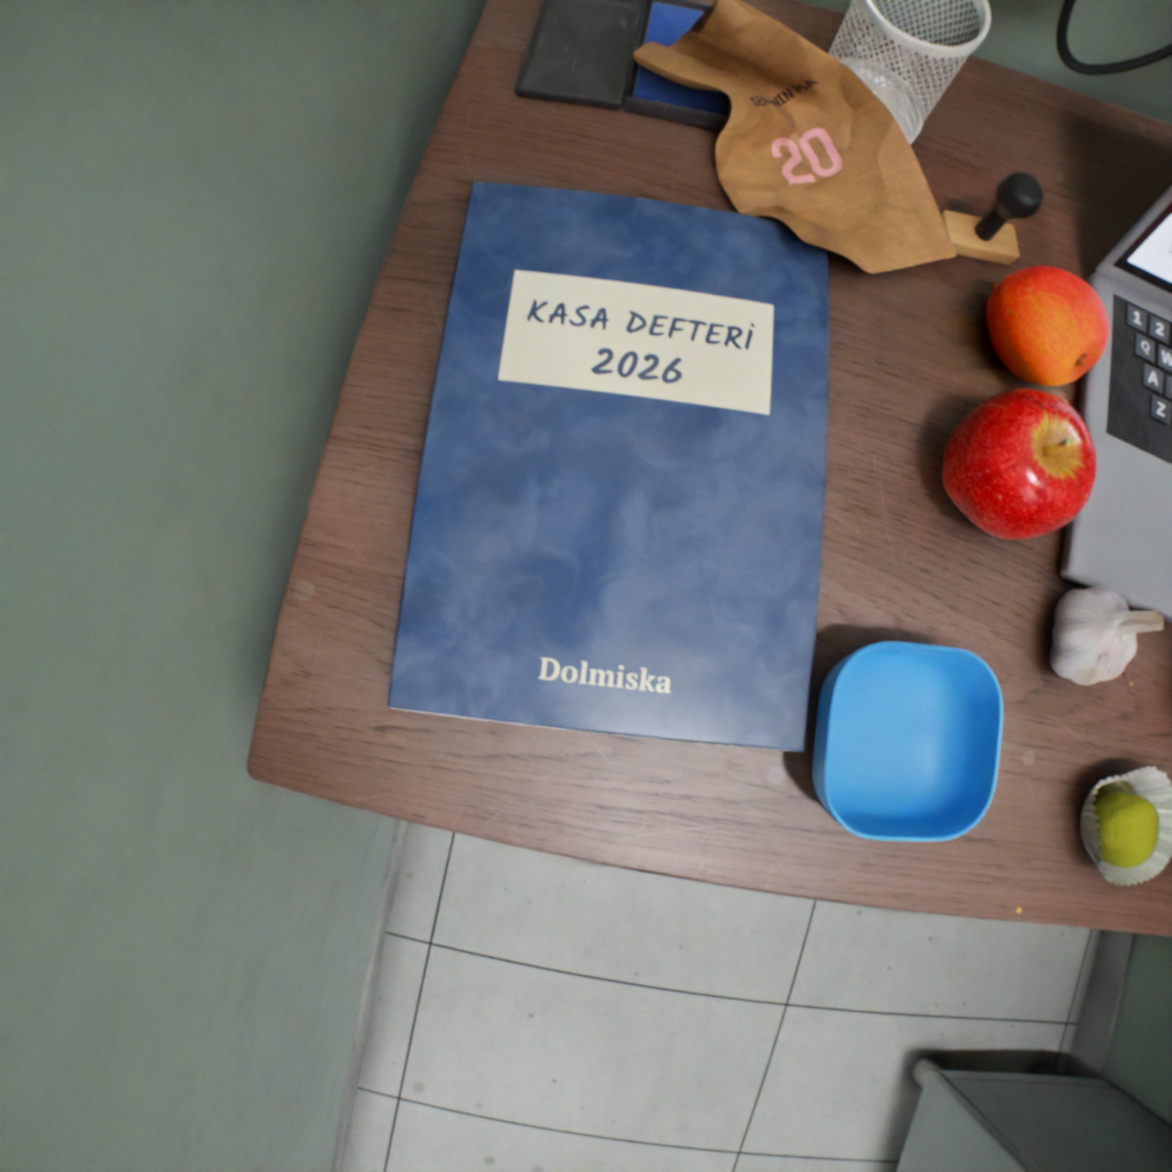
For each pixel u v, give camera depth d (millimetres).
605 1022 1080
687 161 416
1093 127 435
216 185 239
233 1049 454
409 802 371
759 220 384
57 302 178
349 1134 1043
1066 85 448
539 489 364
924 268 413
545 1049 1072
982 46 440
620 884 1105
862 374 404
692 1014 1085
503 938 1091
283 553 412
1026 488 325
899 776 374
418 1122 1050
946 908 373
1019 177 350
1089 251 422
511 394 369
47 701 215
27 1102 221
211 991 402
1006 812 380
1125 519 384
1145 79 425
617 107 414
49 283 172
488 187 382
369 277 435
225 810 393
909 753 376
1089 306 337
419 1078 1060
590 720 353
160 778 308
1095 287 403
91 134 168
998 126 430
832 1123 1067
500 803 373
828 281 383
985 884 375
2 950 201
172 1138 358
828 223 411
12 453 176
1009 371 408
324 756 373
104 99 168
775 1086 1074
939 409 403
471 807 372
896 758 375
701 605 360
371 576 383
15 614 192
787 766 379
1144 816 348
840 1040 1085
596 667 356
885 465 398
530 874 1103
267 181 275
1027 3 399
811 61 368
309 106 286
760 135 401
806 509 367
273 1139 594
